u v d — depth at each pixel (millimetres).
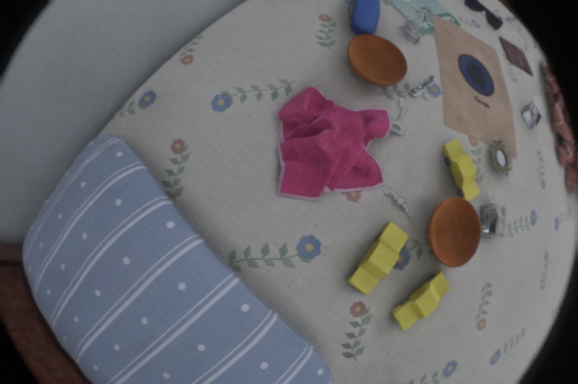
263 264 444
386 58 476
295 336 360
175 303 320
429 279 424
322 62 497
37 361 286
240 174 465
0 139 288
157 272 330
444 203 414
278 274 442
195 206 459
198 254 361
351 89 487
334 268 442
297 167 452
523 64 502
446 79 491
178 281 332
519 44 530
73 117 462
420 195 456
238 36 508
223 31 513
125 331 305
